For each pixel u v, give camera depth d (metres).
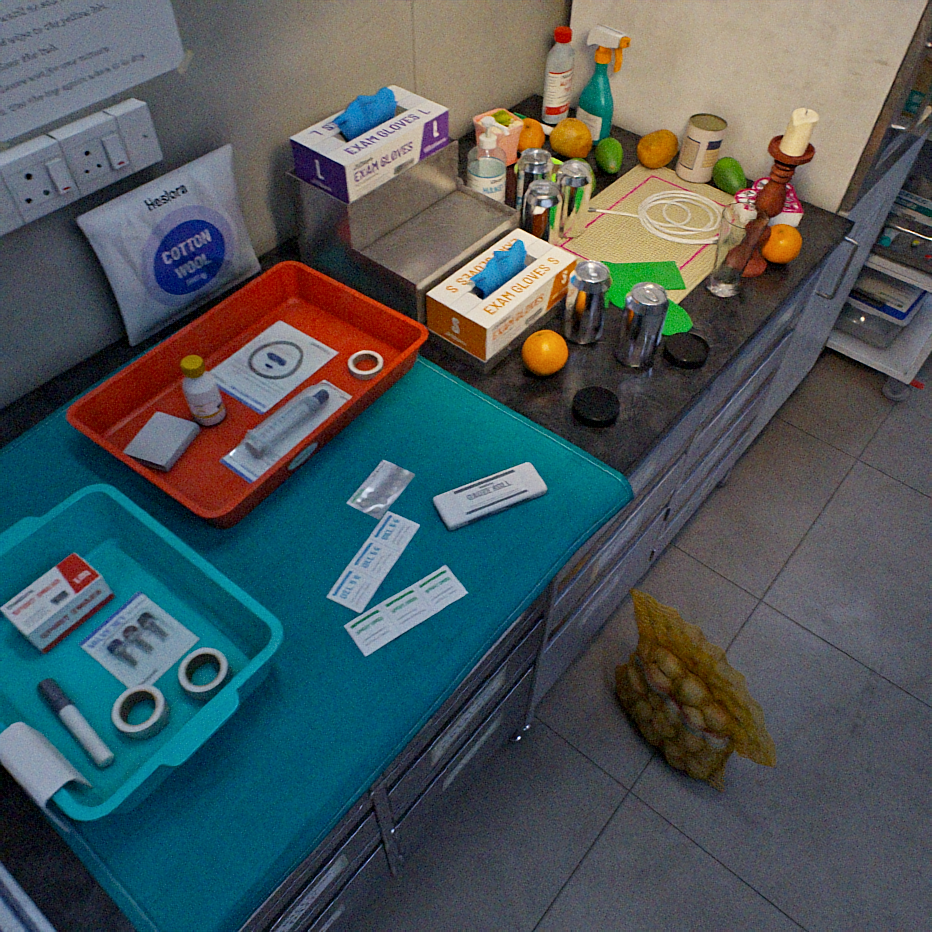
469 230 1.325
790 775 1.681
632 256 1.431
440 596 0.981
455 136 1.684
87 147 1.045
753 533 2.075
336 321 1.301
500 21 1.605
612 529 1.346
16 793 0.829
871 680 1.820
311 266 1.381
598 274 1.201
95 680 0.904
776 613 1.926
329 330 1.288
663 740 1.621
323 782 0.839
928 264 2.086
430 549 1.028
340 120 1.212
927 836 1.608
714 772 1.682
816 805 1.643
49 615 0.899
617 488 1.099
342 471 1.107
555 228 1.374
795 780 1.675
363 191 1.229
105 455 1.119
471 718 1.258
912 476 2.206
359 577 0.993
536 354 1.190
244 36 1.174
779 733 1.738
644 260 1.424
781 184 1.281
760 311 1.344
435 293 1.231
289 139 1.340
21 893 0.769
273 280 1.292
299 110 1.325
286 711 0.888
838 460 2.238
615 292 1.354
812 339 2.018
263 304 1.292
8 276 1.083
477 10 1.536
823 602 1.948
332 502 1.073
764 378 1.765
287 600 0.977
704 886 1.543
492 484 1.077
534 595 1.003
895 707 1.780
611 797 1.646
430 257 1.276
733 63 1.494
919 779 1.680
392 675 0.917
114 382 1.123
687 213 1.520
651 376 1.240
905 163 1.734
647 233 1.477
